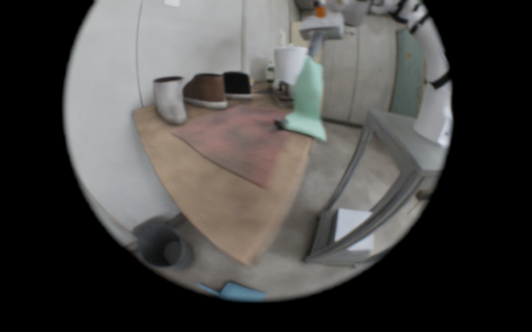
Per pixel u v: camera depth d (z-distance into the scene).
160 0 0.312
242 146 0.195
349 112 2.072
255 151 0.183
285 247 0.447
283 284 0.188
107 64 0.219
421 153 0.095
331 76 2.122
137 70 0.341
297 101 0.316
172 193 0.095
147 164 0.410
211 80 0.342
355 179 0.908
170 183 0.107
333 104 2.229
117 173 0.266
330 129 2.039
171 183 0.107
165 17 0.370
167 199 0.490
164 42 0.410
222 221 0.078
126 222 0.217
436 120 0.097
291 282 0.195
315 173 1.092
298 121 0.283
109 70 0.232
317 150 1.472
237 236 0.065
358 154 0.424
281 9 1.316
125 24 0.231
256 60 1.063
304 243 0.454
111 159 0.252
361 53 1.677
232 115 0.330
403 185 0.101
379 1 0.210
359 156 0.428
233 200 0.101
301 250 0.408
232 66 0.825
